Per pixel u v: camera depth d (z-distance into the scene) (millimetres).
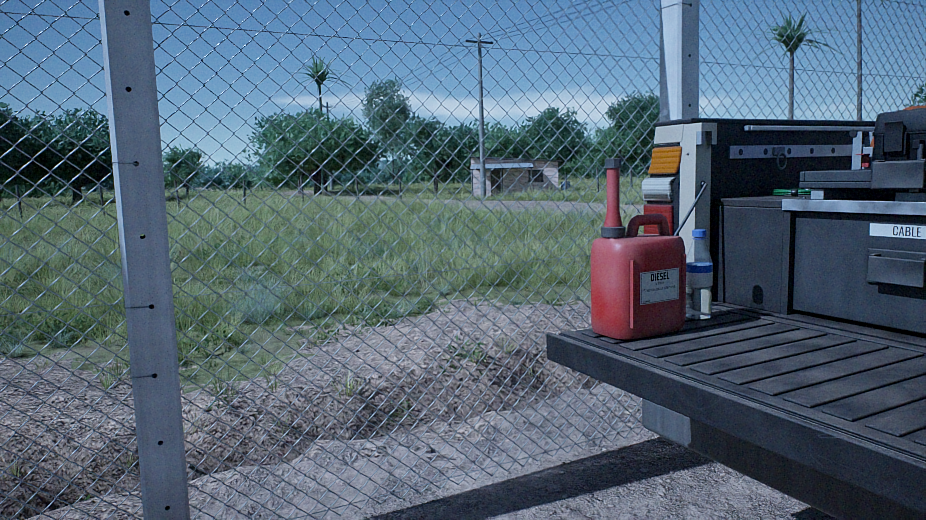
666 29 2621
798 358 1226
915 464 793
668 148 1764
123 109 1711
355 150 45991
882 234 1380
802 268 1553
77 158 41903
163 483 1844
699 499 2332
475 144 46772
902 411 952
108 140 43446
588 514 2256
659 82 2695
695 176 1696
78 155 41243
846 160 2009
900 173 1310
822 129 1911
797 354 1264
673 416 1754
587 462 2659
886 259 1343
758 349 1307
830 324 1478
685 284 1441
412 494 2437
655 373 1183
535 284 6741
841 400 1016
